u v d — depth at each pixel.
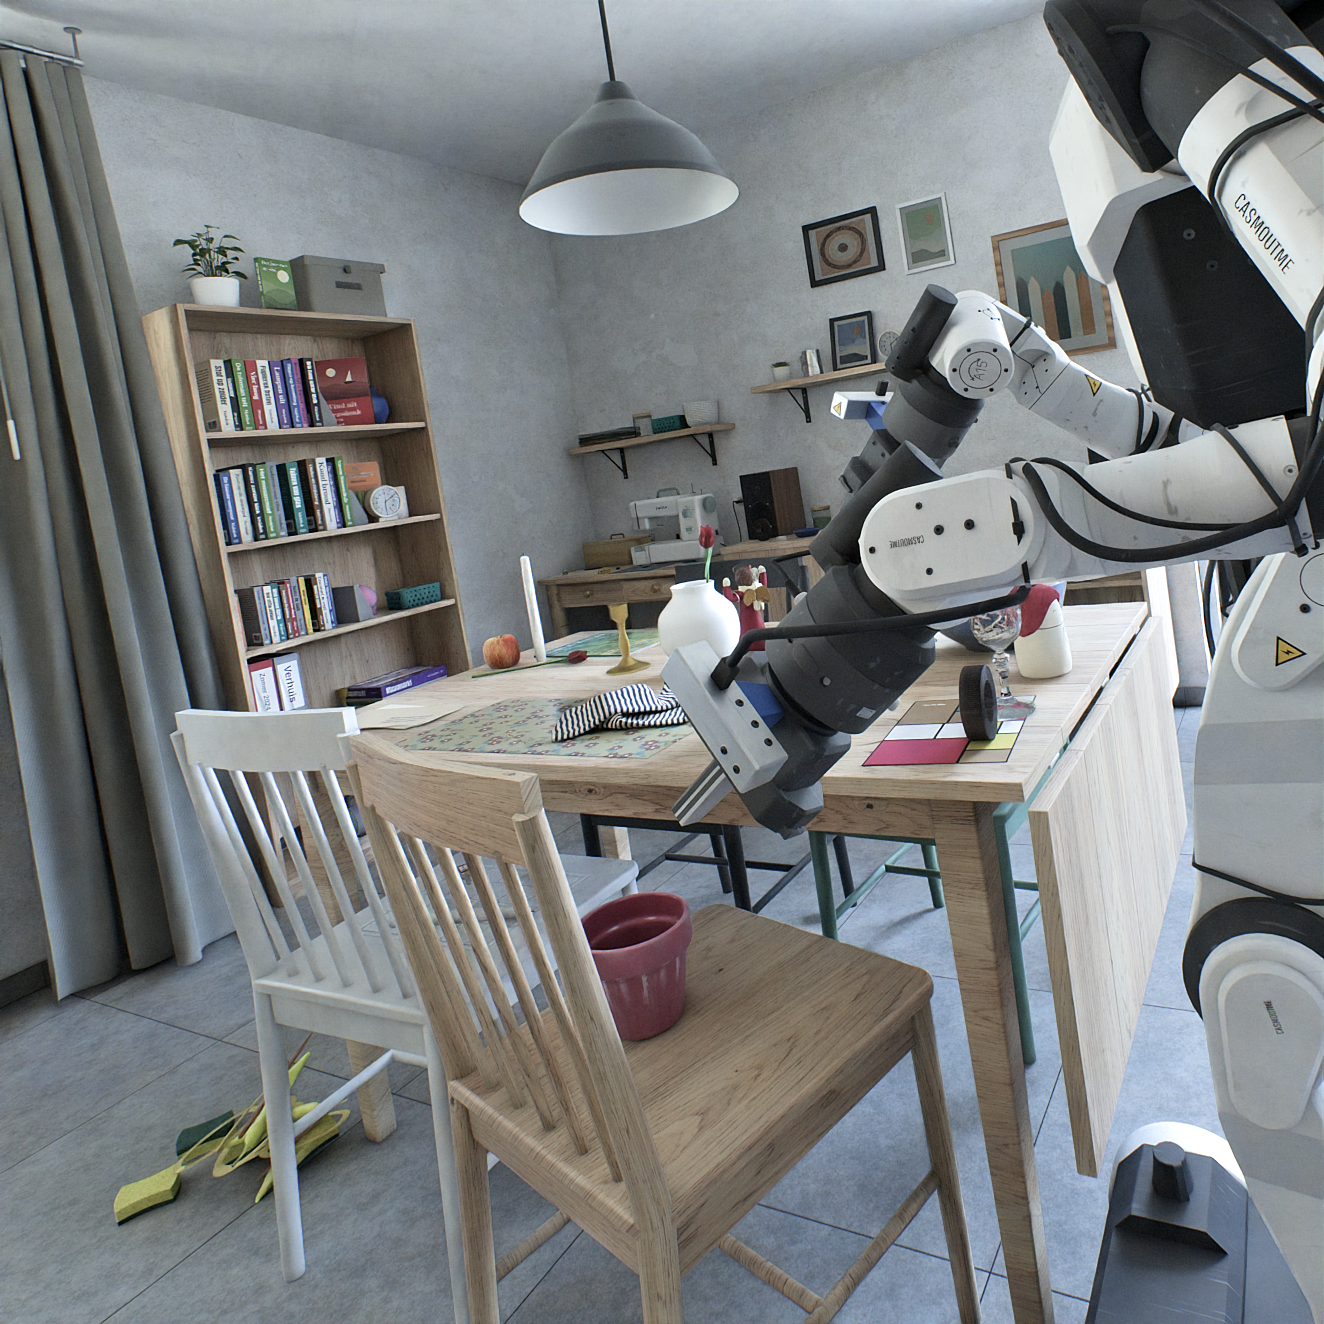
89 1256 1.422
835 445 3.807
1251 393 0.667
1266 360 0.651
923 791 0.965
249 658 2.904
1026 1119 1.045
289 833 1.224
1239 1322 0.894
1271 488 0.444
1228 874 0.748
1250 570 0.722
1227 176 0.486
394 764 0.873
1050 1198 1.279
